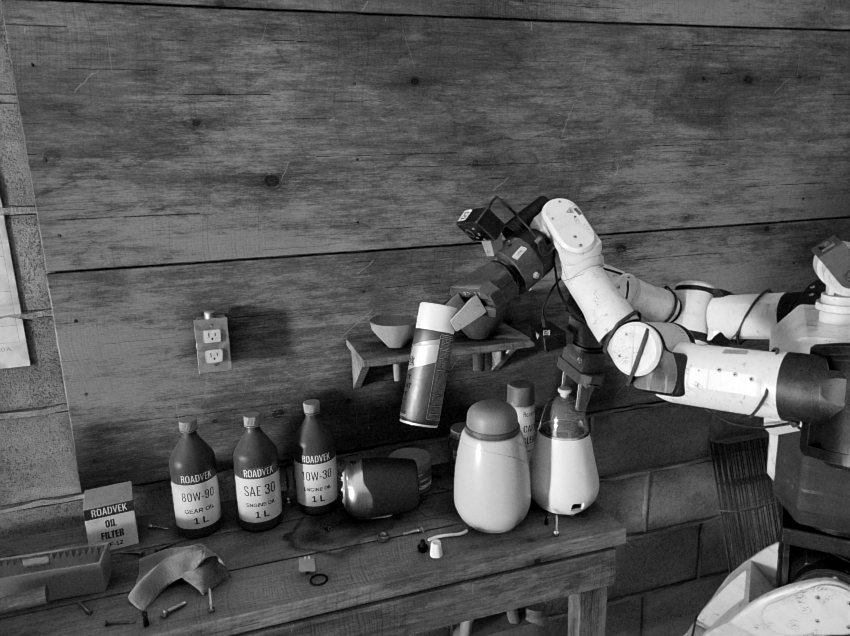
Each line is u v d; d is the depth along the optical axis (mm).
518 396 1518
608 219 1617
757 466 2035
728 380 879
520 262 1044
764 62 1655
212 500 1310
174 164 1288
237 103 1299
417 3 1362
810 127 1743
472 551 1244
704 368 901
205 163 1305
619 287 1213
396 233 1458
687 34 1571
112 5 1199
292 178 1363
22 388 1345
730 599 1210
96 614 1101
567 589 1286
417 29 1374
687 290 1372
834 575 1016
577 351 1296
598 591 1340
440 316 1004
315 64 1327
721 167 1685
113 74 1223
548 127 1514
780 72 1676
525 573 1245
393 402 1546
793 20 1653
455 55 1411
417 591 1188
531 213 1119
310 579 1170
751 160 1709
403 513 1379
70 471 1409
